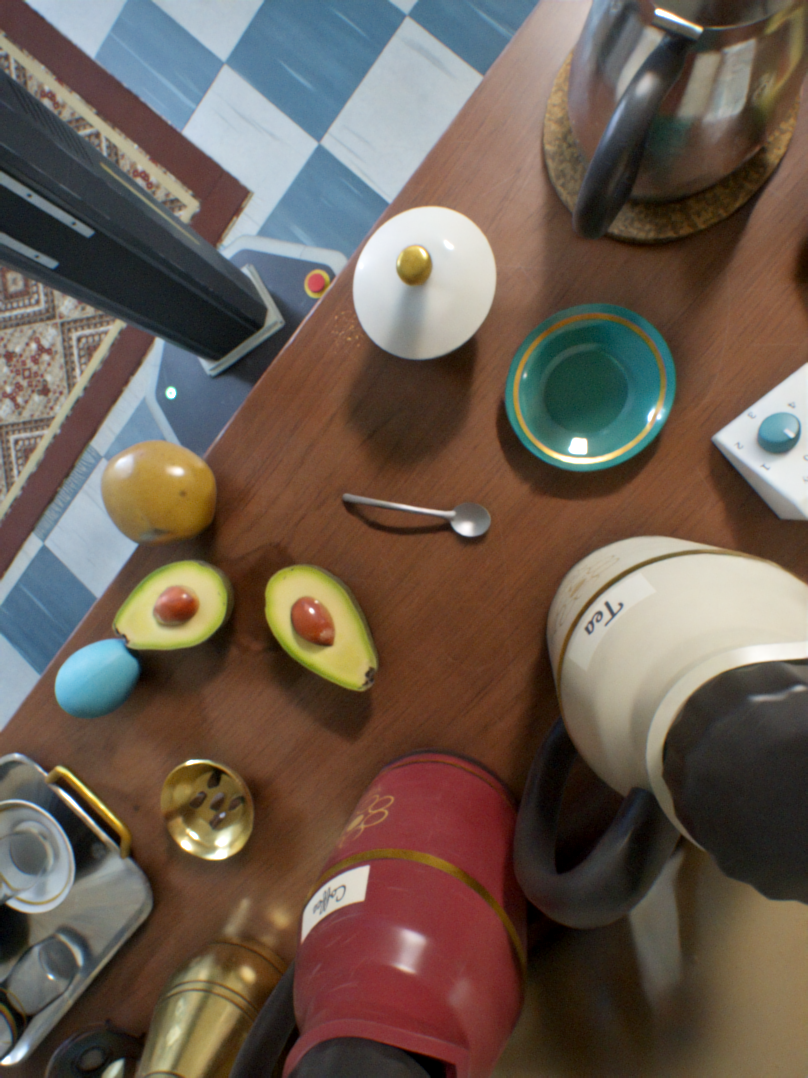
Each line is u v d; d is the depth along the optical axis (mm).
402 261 342
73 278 720
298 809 500
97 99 1390
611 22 291
